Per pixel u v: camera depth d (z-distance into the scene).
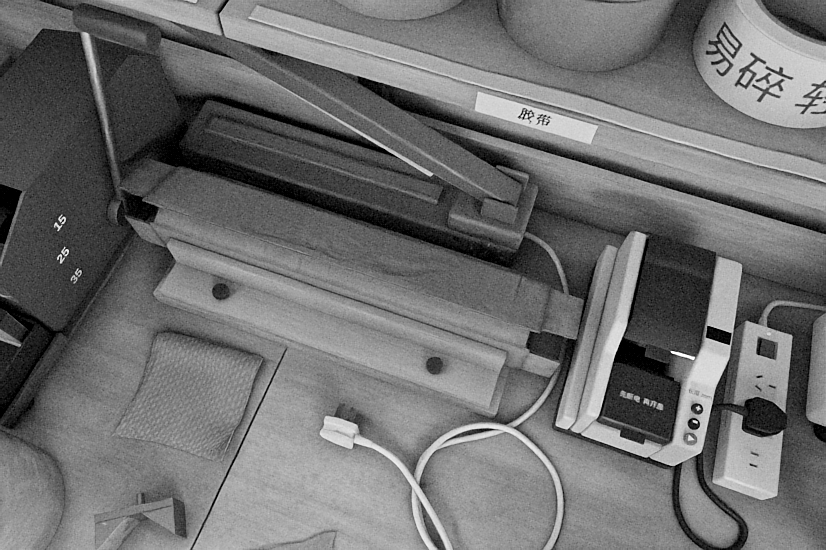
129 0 0.411
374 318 0.713
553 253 0.808
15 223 0.629
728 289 0.671
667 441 0.637
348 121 0.705
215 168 0.849
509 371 0.760
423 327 0.704
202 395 0.733
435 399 0.743
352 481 0.701
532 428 0.731
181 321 0.778
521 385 0.753
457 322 0.684
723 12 0.353
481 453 0.718
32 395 0.721
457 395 0.714
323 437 0.709
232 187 0.745
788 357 0.743
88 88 0.686
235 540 0.672
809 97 0.345
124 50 0.730
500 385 0.730
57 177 0.664
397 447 0.718
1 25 0.923
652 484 0.708
